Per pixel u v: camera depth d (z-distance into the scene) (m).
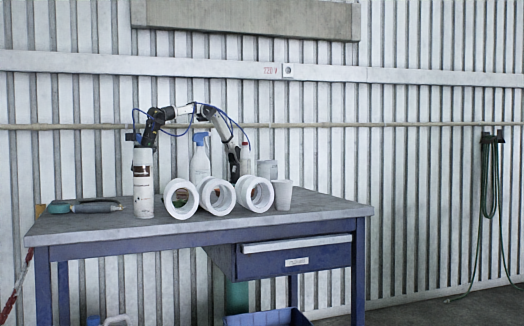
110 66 2.187
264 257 1.450
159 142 2.340
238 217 1.389
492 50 3.135
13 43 2.077
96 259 2.256
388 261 2.905
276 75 2.504
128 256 2.312
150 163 1.391
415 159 2.962
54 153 2.172
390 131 2.860
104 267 2.279
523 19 3.247
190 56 2.392
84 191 2.220
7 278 2.116
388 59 2.827
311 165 2.668
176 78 2.355
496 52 3.150
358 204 1.607
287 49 2.589
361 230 1.577
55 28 2.147
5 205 2.098
